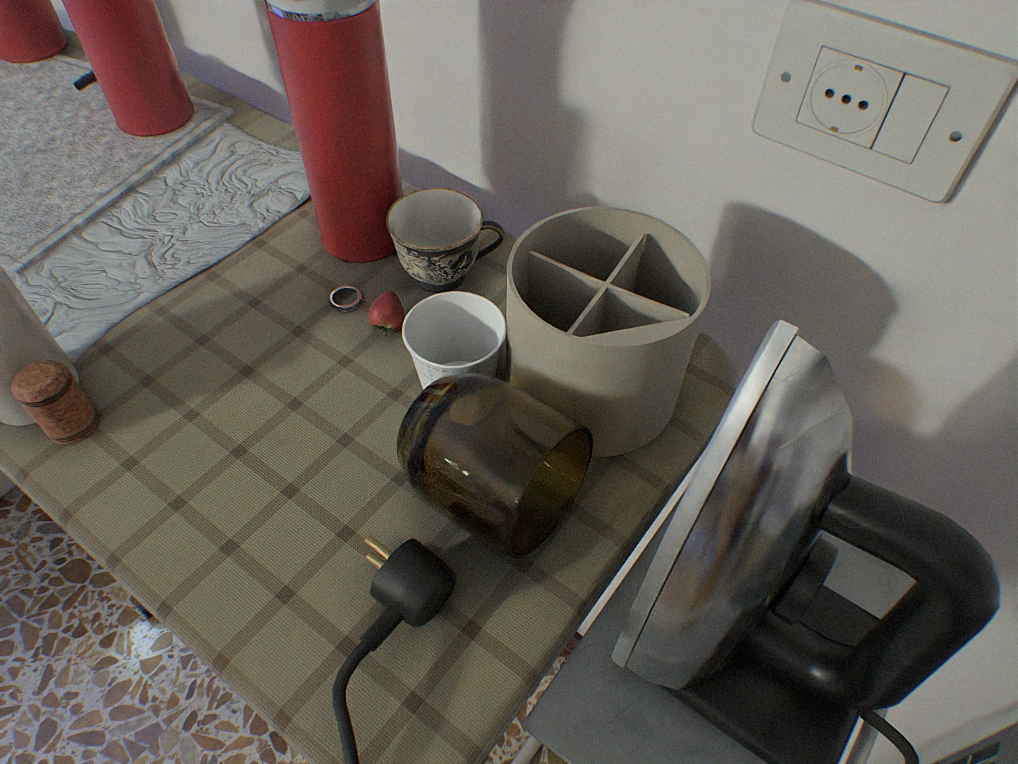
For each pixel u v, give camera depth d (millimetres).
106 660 1230
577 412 411
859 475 582
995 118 367
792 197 464
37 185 594
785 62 405
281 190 598
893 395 513
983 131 368
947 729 729
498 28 520
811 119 416
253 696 358
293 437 450
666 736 358
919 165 396
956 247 420
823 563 304
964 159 381
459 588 391
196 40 768
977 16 345
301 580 393
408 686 360
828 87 399
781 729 349
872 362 506
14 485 1420
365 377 480
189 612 382
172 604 384
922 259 437
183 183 604
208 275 537
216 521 414
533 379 411
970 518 541
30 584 1311
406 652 370
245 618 380
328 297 525
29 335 422
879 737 820
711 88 451
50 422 426
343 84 438
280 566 398
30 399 410
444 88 591
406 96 625
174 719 1174
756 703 356
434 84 595
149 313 513
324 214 520
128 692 1199
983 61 348
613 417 412
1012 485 500
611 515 419
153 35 587
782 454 250
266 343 497
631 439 435
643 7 444
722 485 265
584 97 513
